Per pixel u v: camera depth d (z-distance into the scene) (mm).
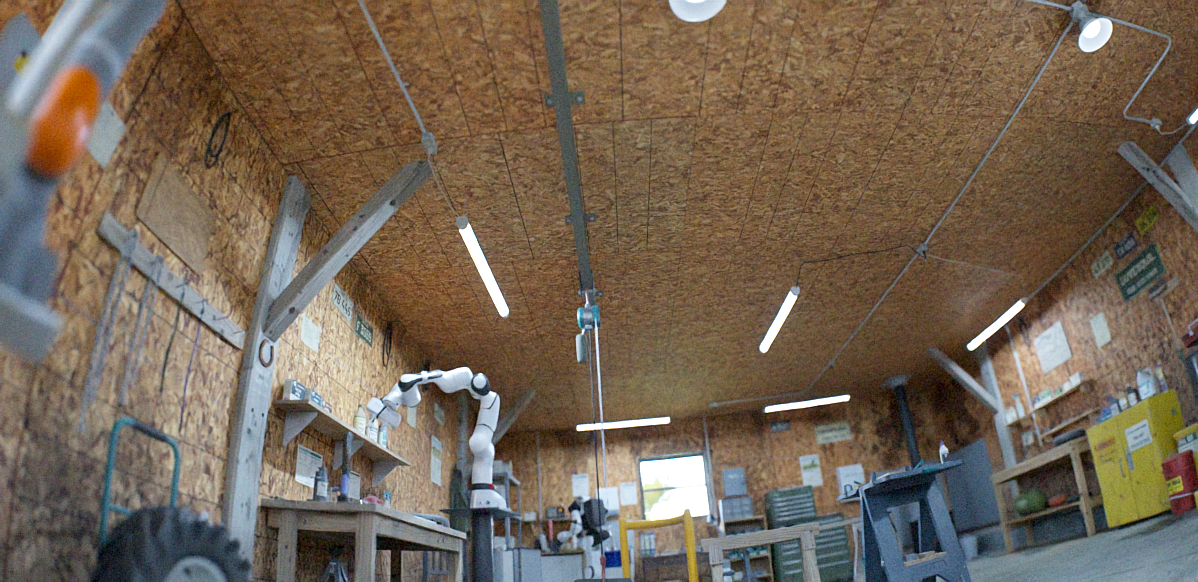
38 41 953
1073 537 4079
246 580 1403
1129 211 3685
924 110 2789
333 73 2283
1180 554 1540
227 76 2156
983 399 5962
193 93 1938
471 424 6495
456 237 3526
